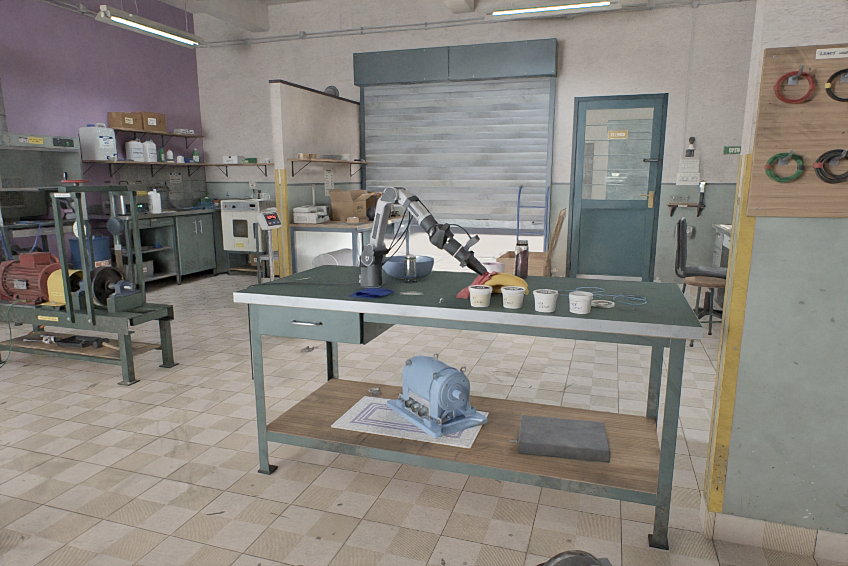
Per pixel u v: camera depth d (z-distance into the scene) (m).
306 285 2.373
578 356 3.979
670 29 5.705
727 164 5.771
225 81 7.417
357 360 3.894
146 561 1.861
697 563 1.851
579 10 5.188
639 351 4.091
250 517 2.101
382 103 6.696
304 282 2.415
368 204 6.491
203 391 3.334
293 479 2.365
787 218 1.726
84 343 3.690
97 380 3.514
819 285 1.732
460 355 4.002
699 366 3.768
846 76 1.585
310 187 5.823
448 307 1.973
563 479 1.997
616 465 2.090
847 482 1.811
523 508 2.158
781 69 1.641
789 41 1.640
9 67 5.207
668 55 5.754
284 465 2.479
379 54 6.435
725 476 1.925
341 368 3.732
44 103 5.545
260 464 2.414
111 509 2.152
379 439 2.298
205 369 3.714
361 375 3.601
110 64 6.235
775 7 1.635
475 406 2.627
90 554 1.896
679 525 2.052
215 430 2.822
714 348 4.162
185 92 7.339
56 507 2.165
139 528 2.036
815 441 1.818
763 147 1.692
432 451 2.197
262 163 7.200
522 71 5.982
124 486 2.312
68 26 5.735
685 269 4.915
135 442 2.695
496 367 3.750
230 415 2.999
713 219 5.907
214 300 5.782
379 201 2.245
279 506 2.171
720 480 1.933
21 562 1.857
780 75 1.645
